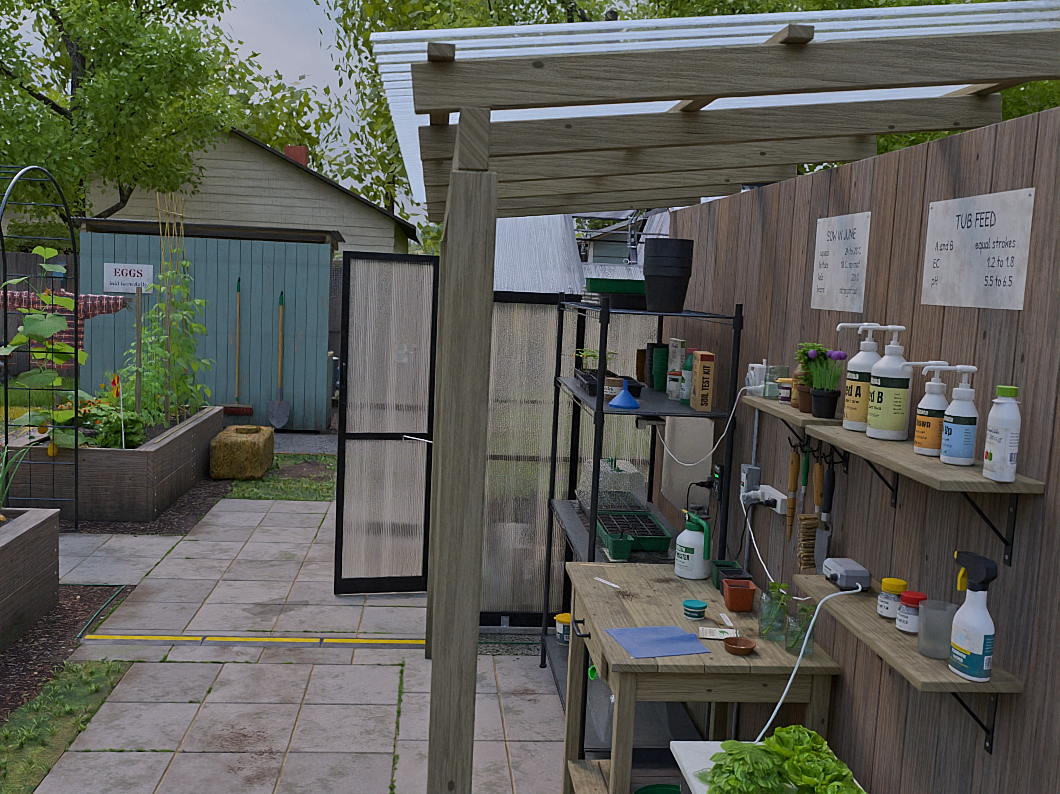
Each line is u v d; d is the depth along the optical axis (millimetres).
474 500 1567
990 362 1992
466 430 1554
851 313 2664
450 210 1516
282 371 11255
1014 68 1569
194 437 8371
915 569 2265
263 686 4455
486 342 1541
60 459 7077
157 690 4363
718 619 2931
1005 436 1772
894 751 2332
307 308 11199
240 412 11208
